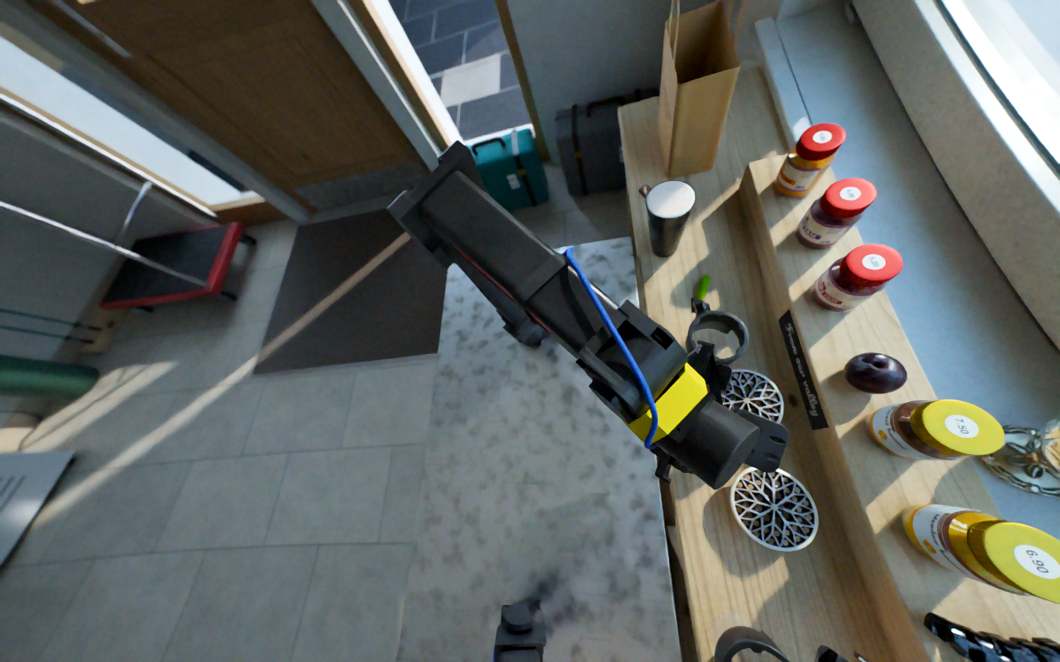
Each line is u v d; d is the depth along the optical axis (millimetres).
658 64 1519
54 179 2102
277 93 1673
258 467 1749
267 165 2029
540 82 1567
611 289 705
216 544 1652
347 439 1681
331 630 1392
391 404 1690
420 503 645
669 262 737
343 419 1728
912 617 426
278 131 1844
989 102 566
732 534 545
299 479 1667
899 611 438
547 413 646
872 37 747
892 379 465
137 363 2233
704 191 778
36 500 1928
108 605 1673
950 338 551
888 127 699
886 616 462
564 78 1554
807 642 488
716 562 538
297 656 1391
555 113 1699
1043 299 511
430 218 282
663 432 267
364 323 1912
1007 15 723
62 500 1960
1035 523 468
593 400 633
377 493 1544
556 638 522
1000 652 401
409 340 1795
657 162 839
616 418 611
